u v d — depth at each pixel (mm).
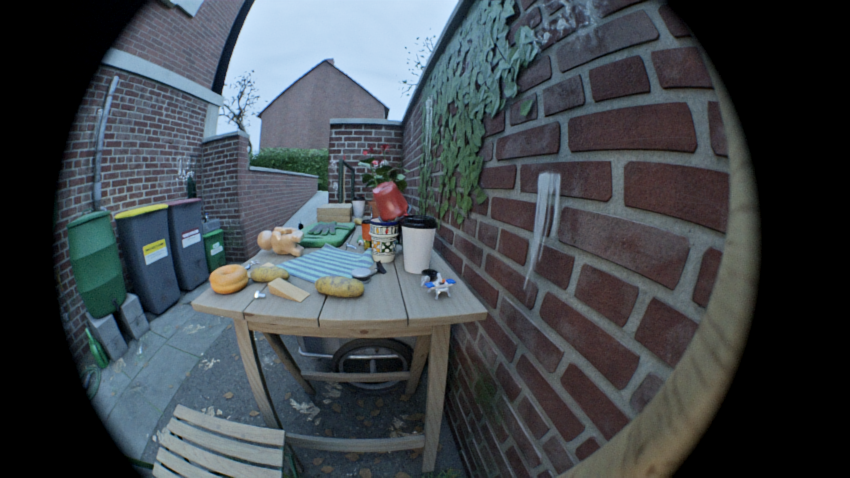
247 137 2040
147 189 956
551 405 234
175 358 628
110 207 471
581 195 233
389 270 523
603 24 85
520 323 368
